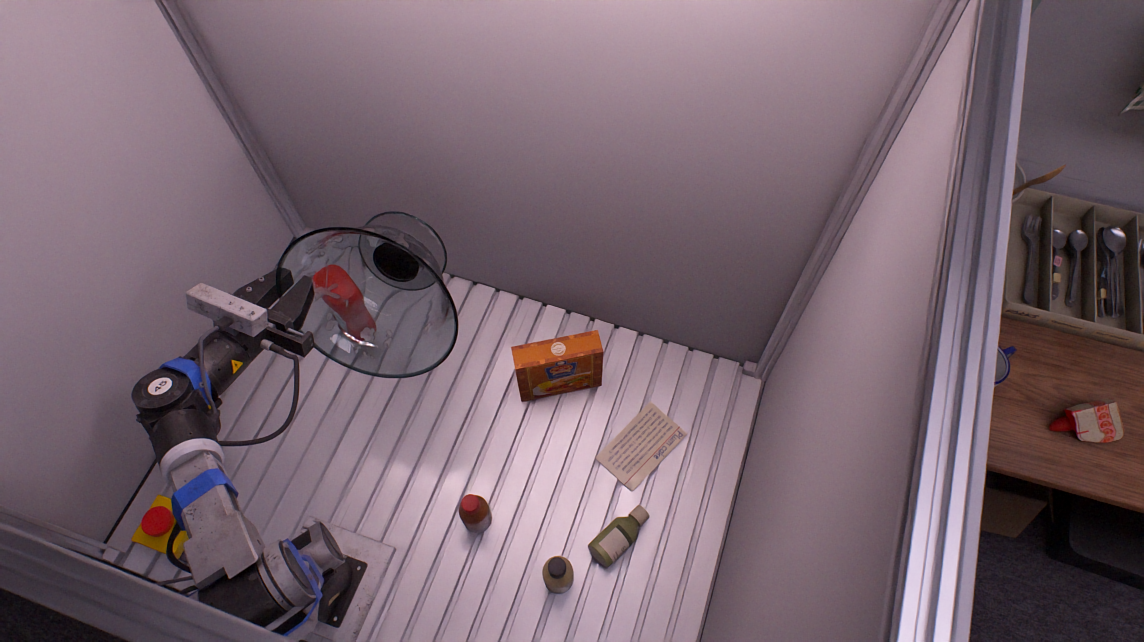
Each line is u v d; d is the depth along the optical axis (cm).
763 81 74.2
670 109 81.6
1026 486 185.4
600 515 113.4
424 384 123.7
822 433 64.6
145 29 92.3
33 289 87.8
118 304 101.1
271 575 68.0
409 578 109.3
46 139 83.8
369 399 122.2
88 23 84.6
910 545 30.2
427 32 84.0
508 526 112.7
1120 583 190.5
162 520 105.6
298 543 95.7
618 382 123.4
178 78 99.7
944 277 36.2
